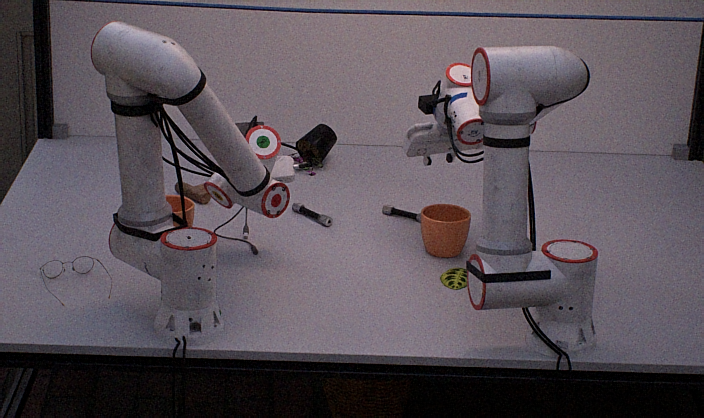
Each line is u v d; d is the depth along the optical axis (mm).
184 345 3016
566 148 4242
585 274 3003
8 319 3127
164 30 4117
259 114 4208
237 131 2999
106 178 3921
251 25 4110
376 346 3069
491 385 4435
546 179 4029
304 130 4225
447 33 4116
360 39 4124
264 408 4260
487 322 3192
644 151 4245
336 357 3037
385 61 4147
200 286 3017
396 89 4178
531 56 2901
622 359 3053
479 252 2996
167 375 4424
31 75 4972
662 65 4148
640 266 3501
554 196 3911
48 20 4079
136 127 2984
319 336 3103
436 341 3100
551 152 4237
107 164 4021
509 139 2920
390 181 3974
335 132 4227
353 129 4223
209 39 4126
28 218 3647
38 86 4137
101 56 2943
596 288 3376
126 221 3072
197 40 4127
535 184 3990
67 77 4169
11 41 4902
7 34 4890
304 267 3429
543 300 3010
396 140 4235
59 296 3240
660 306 3298
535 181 4012
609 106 4194
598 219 3770
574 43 4126
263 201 3091
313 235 3608
